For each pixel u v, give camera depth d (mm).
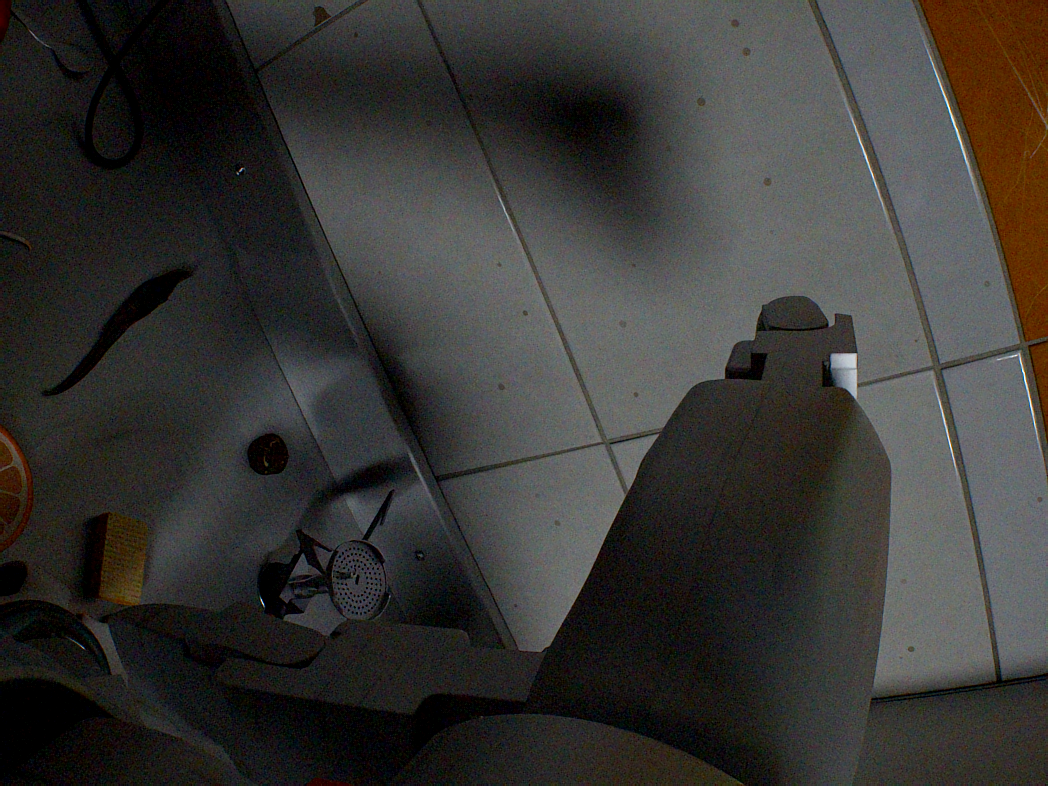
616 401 512
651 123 435
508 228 497
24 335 438
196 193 567
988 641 461
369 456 596
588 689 95
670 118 429
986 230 378
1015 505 423
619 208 462
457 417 569
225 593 520
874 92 377
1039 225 364
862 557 109
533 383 532
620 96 436
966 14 341
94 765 81
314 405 601
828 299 431
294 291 567
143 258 520
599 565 113
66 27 489
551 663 103
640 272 472
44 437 438
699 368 480
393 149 509
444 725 120
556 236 486
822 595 98
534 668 122
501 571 607
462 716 118
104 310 488
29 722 106
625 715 90
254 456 555
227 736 138
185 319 540
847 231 412
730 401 134
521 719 86
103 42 510
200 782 82
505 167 482
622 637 100
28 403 433
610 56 429
